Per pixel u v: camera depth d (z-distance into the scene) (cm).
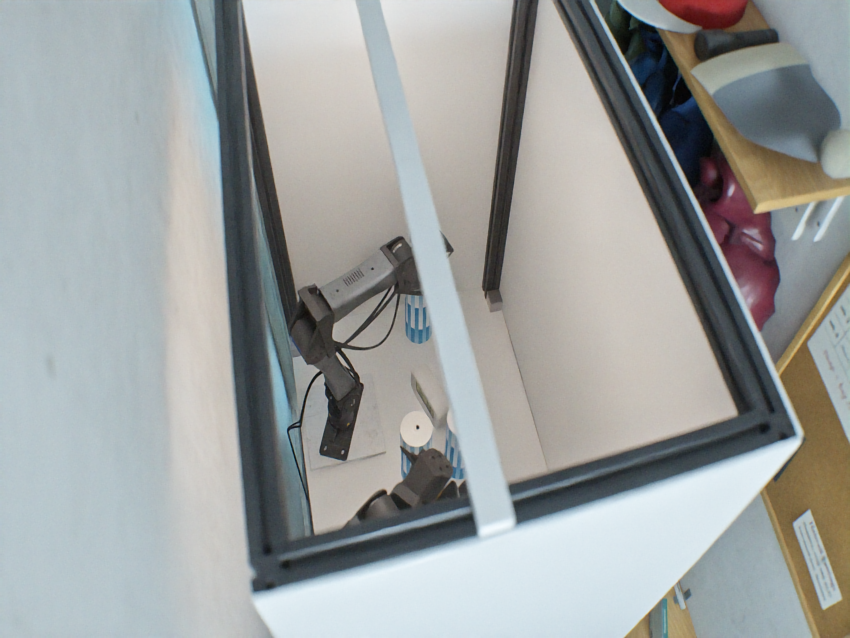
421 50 139.1
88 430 54.4
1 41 45.3
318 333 142.3
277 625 71.1
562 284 145.0
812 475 120.6
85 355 56.1
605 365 127.9
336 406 173.3
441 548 66.8
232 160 92.2
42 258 49.4
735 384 78.8
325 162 154.2
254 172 145.6
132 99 82.5
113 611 53.2
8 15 46.9
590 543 77.3
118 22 79.0
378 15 103.7
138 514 64.1
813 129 97.1
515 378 188.3
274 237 162.4
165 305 87.6
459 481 173.9
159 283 85.8
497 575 76.8
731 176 116.1
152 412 74.5
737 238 123.9
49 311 49.6
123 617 55.2
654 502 72.6
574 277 137.4
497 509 67.1
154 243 85.8
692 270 84.4
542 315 161.9
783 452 73.4
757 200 96.2
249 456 71.0
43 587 41.6
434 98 148.9
